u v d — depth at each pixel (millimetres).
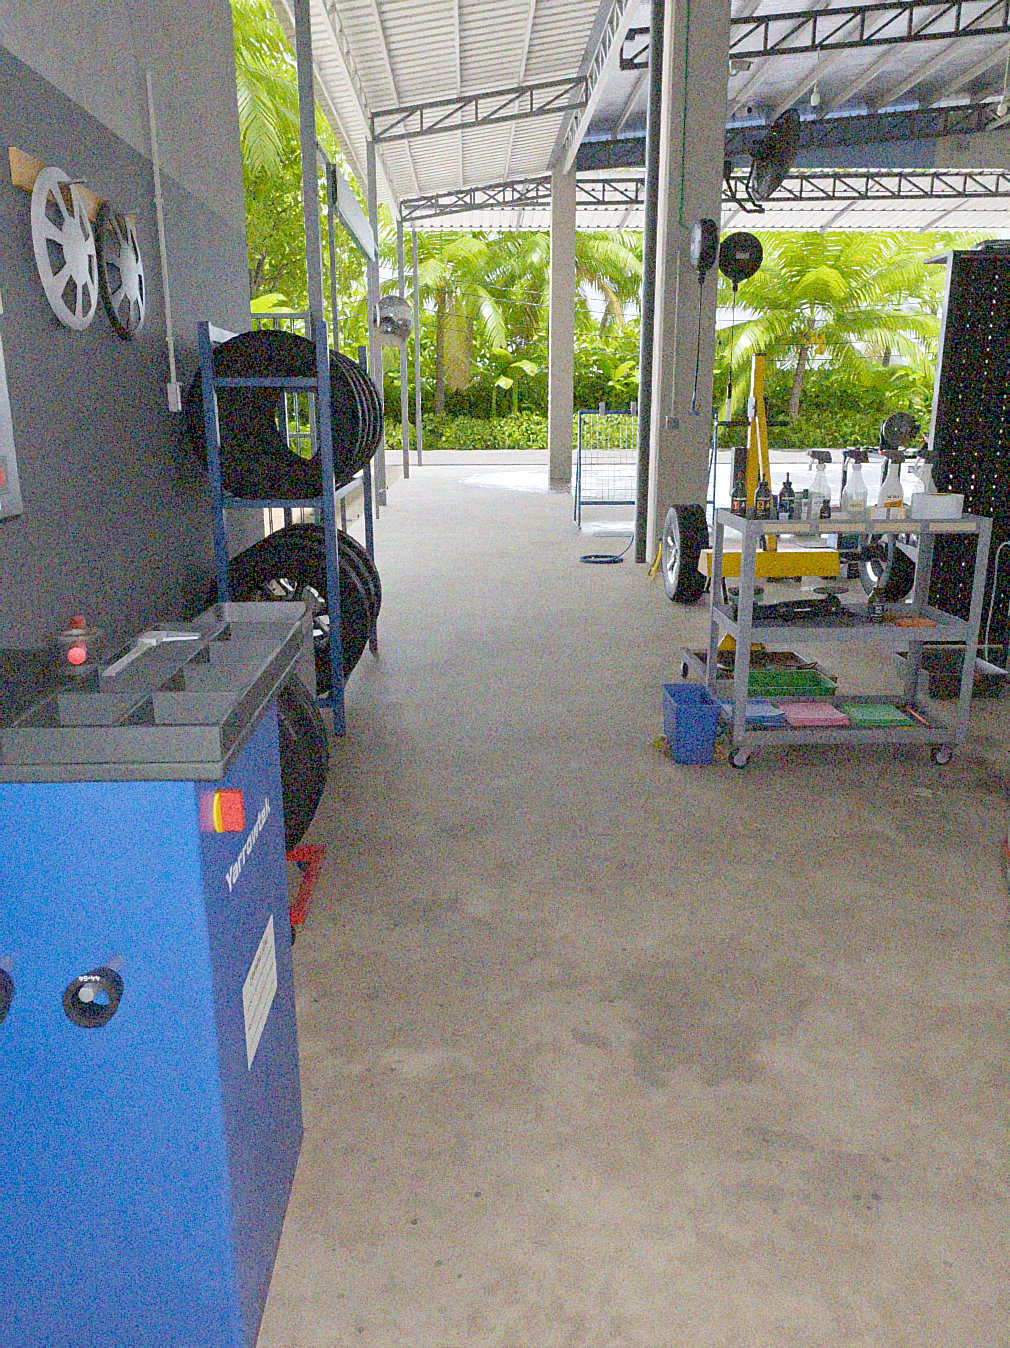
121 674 1256
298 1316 1383
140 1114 1159
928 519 3231
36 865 1076
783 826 2993
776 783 3335
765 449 4193
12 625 2330
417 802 3186
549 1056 1935
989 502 4623
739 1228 1528
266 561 3732
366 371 4821
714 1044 1970
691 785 3320
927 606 3690
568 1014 2069
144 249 3316
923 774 3412
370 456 4623
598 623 5823
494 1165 1657
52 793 1056
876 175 17343
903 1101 1806
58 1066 1140
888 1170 1643
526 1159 1670
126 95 3156
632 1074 1882
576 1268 1458
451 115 11837
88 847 1072
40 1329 1234
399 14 9306
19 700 1239
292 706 2305
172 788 1058
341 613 3794
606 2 9862
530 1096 1823
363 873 2700
